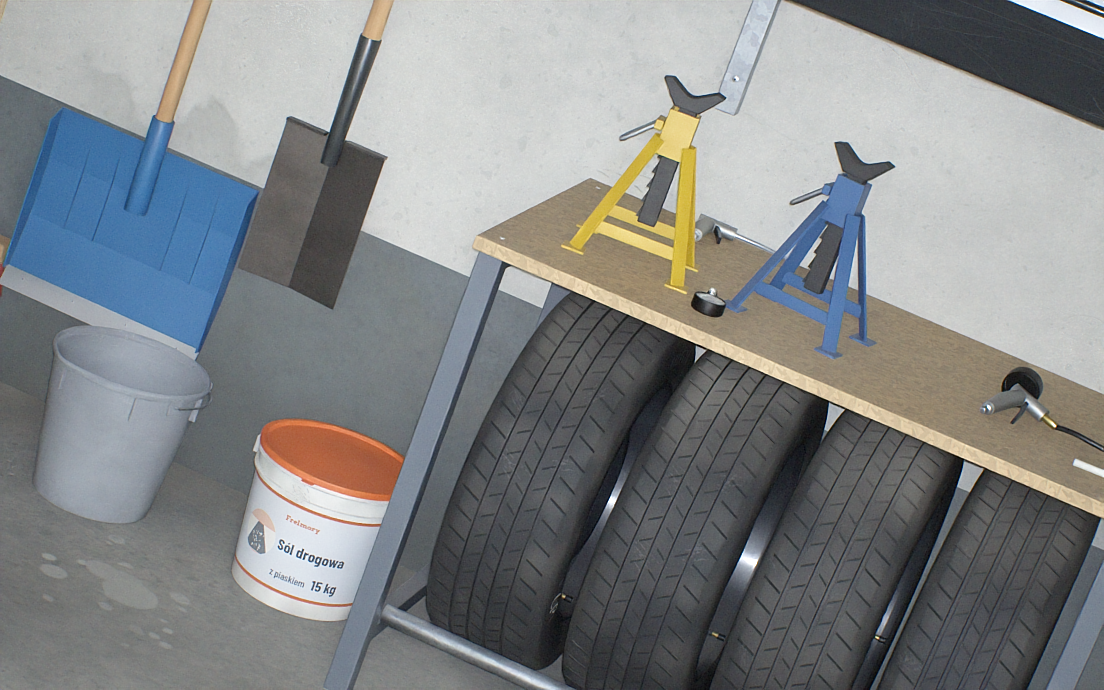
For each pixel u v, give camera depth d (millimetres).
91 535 4961
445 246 5152
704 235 4900
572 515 4511
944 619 4388
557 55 5023
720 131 4966
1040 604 4388
